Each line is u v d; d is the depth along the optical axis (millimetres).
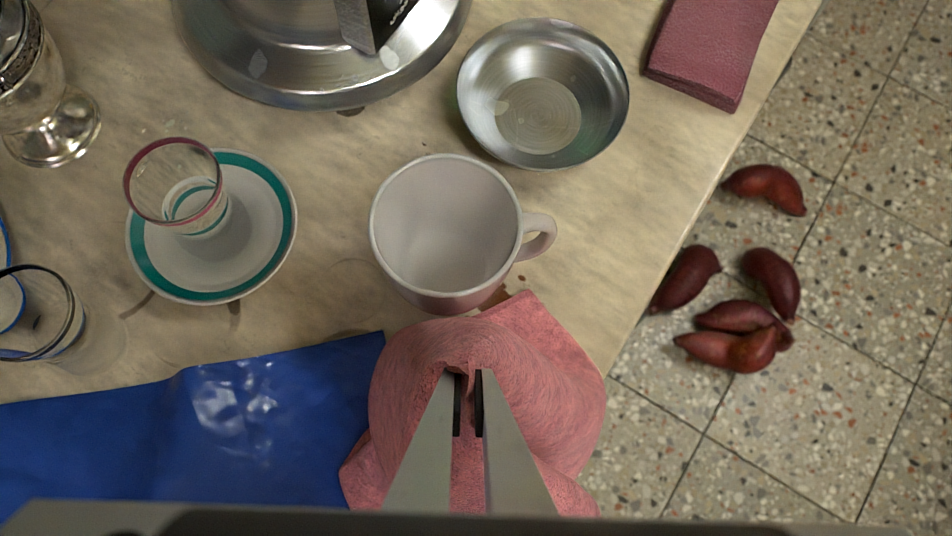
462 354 210
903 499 1257
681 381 1306
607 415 1282
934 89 1519
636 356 1317
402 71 469
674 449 1268
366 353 438
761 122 1478
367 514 73
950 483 1268
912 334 1350
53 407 424
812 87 1509
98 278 452
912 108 1502
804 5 537
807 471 1265
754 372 1248
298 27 441
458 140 491
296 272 458
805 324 1348
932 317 1362
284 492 413
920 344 1345
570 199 481
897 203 1433
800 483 1258
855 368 1326
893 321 1357
